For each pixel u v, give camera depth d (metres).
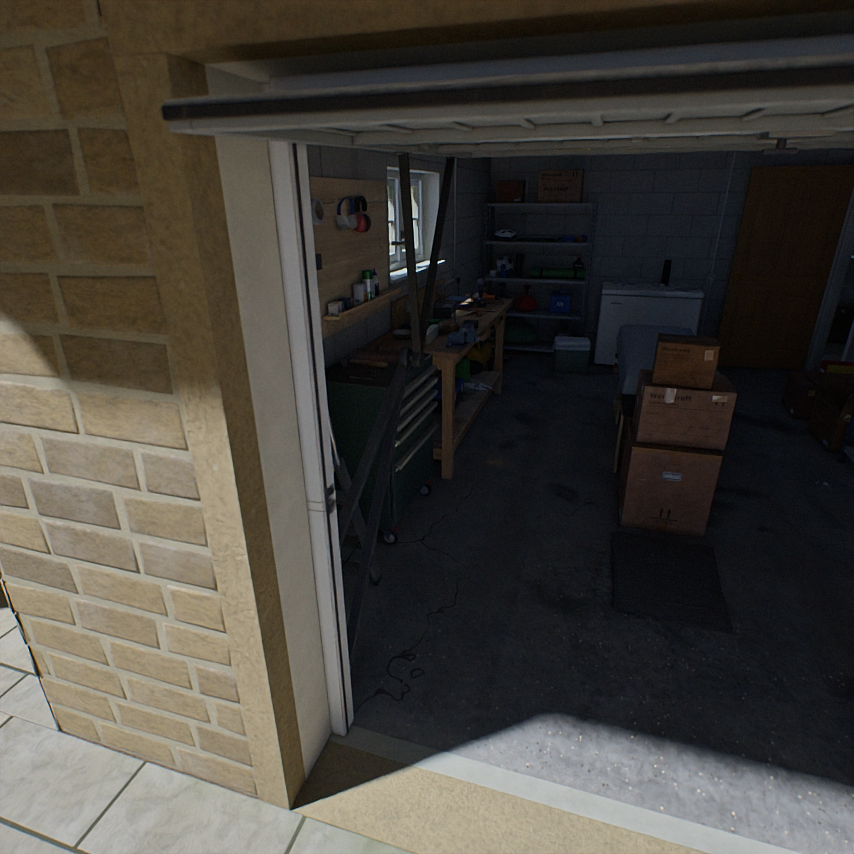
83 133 1.036
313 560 1.664
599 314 5.954
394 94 0.746
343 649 1.843
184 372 1.174
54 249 1.162
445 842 1.631
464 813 1.707
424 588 2.688
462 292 5.742
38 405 1.357
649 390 2.916
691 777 1.809
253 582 1.368
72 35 0.971
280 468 1.431
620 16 0.753
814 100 0.627
